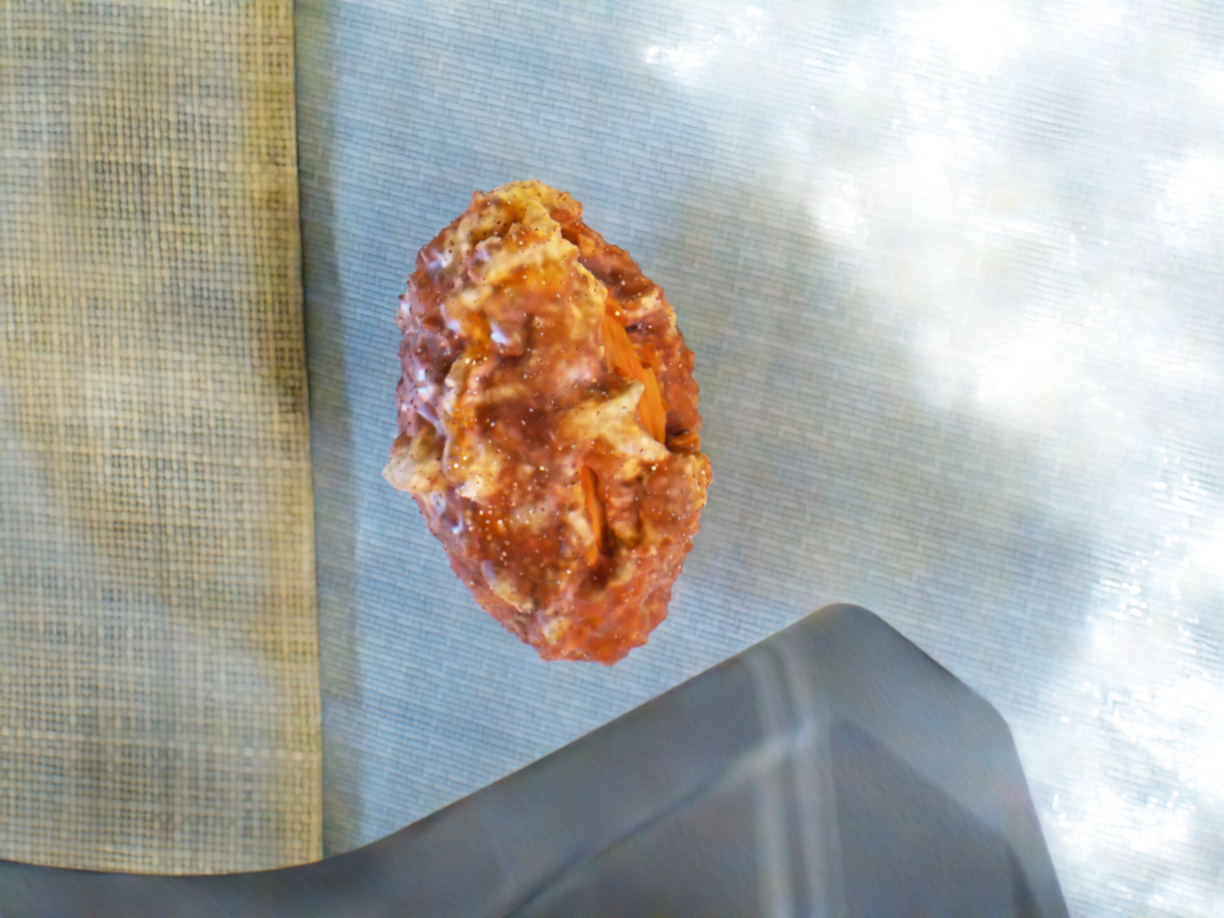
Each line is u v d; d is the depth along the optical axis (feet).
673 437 0.636
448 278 0.628
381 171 0.669
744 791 0.466
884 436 0.639
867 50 0.633
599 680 0.663
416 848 0.354
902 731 0.514
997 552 0.633
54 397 0.696
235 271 0.679
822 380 0.642
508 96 0.659
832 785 0.486
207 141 0.678
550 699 0.667
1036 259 0.626
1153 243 0.618
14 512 0.702
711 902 0.443
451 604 0.672
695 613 0.655
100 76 0.685
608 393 0.623
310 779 0.683
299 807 0.685
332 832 0.686
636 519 0.628
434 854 0.356
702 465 0.630
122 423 0.691
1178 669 0.624
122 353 0.689
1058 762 0.633
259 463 0.681
